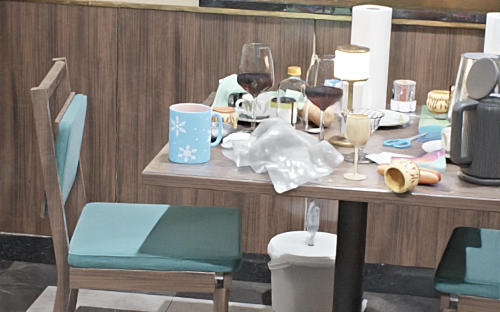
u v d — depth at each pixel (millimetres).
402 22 4181
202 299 4298
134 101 4380
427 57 4199
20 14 4363
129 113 4392
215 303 3317
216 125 3300
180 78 4337
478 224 4310
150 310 4188
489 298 3180
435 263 4364
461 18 4122
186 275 3285
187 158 3041
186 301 4276
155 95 4364
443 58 4193
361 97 3342
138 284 3290
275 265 4134
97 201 4487
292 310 4151
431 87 4221
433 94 3641
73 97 3518
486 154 2939
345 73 3211
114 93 4383
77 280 3286
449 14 4125
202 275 3285
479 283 3171
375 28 3565
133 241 3343
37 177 4498
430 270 4371
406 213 4337
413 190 2900
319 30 4229
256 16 4248
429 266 4370
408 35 4191
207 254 3284
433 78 4213
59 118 3260
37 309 4160
